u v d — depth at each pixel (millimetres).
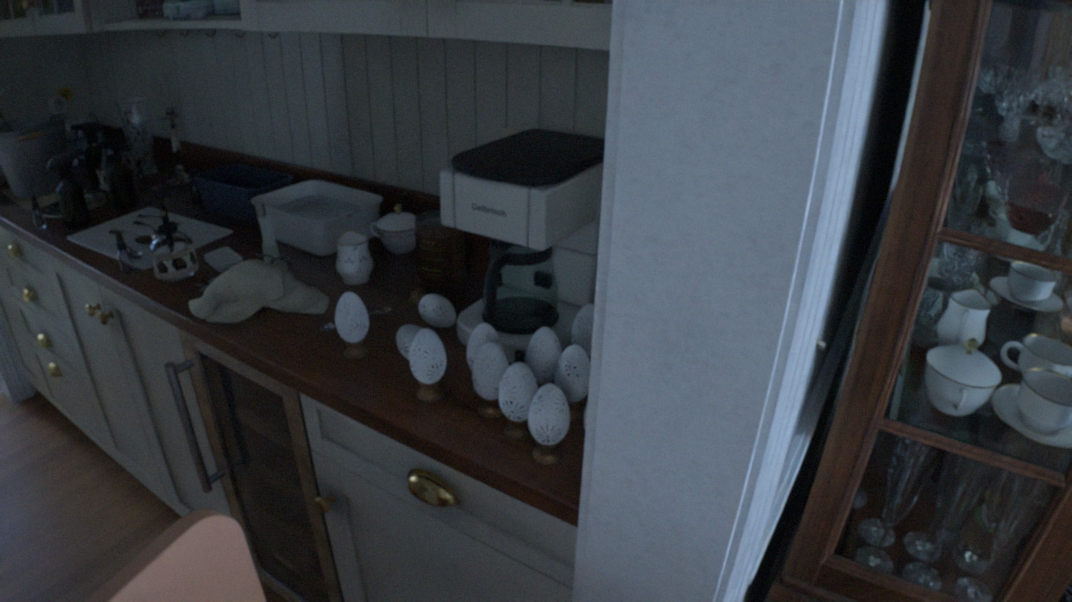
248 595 605
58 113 1943
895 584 894
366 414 971
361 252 1307
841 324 1178
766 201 436
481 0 927
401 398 993
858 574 920
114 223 1647
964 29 601
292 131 1754
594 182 1026
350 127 1624
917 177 687
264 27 1194
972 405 802
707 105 432
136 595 472
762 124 417
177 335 1309
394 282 1345
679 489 576
